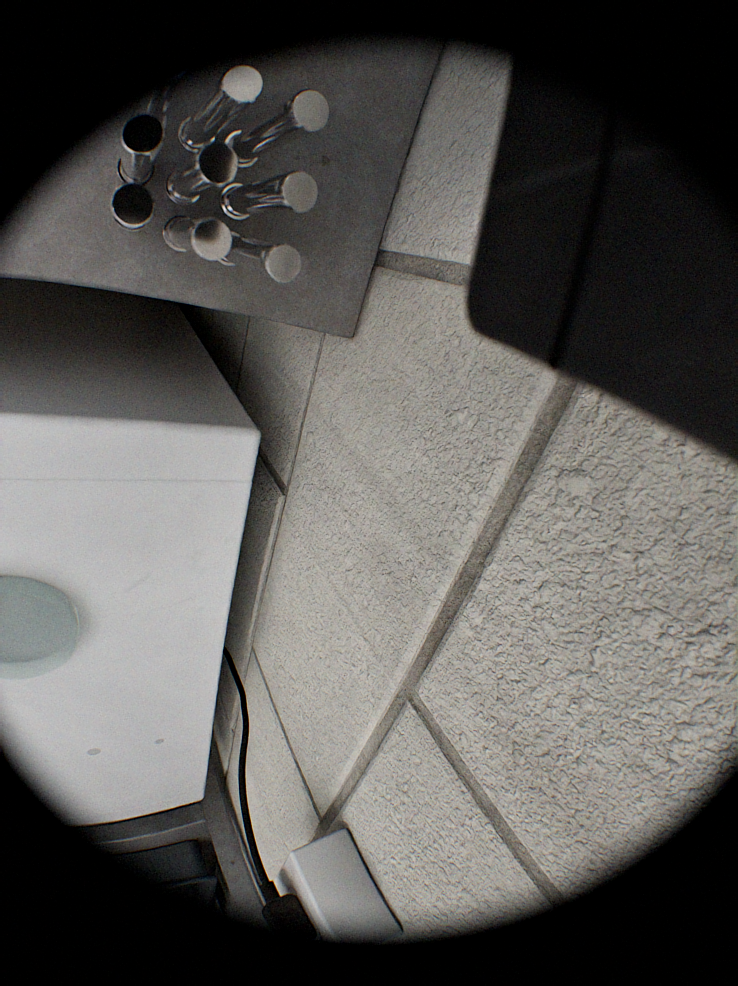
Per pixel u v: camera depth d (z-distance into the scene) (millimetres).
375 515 234
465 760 175
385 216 212
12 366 231
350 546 257
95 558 245
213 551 288
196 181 107
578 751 130
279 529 360
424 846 196
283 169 176
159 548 265
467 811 172
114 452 218
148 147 88
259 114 158
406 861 208
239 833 532
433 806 191
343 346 265
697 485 104
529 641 149
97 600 261
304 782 331
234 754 520
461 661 178
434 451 193
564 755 135
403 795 211
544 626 144
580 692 131
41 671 265
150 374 290
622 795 116
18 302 373
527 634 150
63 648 266
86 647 276
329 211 197
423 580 199
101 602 263
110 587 261
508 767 155
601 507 128
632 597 119
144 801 428
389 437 223
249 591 437
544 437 150
